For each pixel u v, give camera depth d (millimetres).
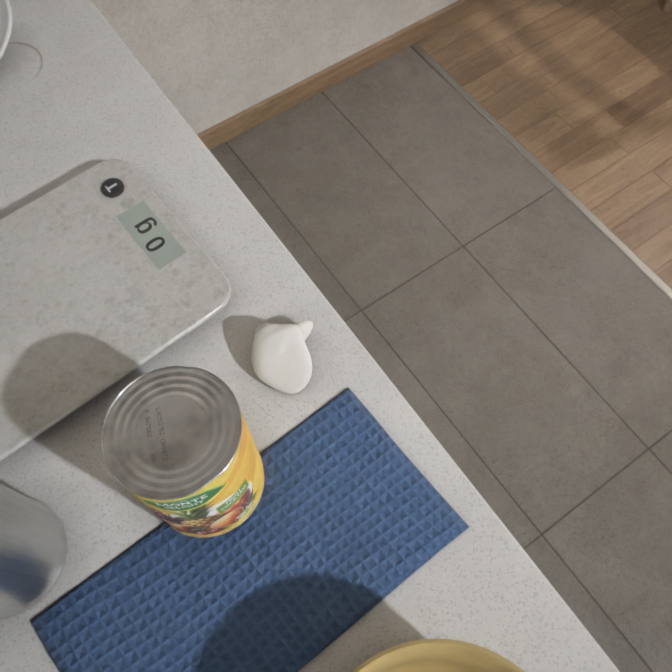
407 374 1453
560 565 1291
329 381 484
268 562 428
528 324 1507
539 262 1575
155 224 516
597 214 1635
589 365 1467
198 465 351
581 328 1504
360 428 465
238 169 1678
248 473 394
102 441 359
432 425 1405
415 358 1469
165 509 365
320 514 441
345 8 1619
